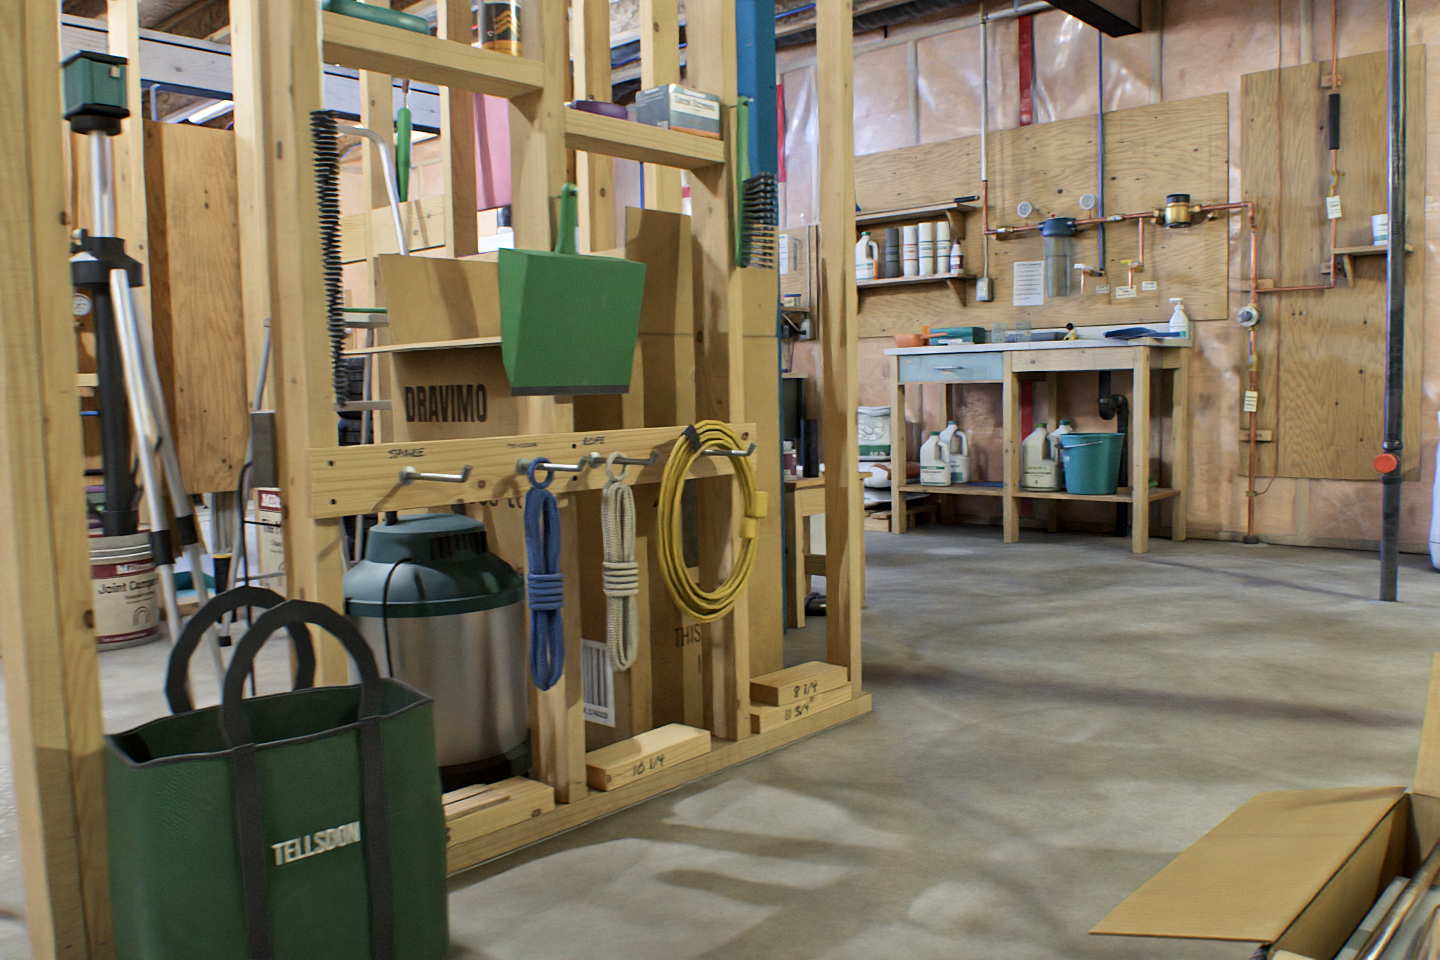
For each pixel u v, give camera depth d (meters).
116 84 1.554
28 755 1.225
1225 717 2.298
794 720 2.217
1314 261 4.454
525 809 1.729
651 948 1.405
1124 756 2.080
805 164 6.107
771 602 2.376
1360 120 4.297
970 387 5.553
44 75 1.192
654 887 1.581
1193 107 4.708
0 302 1.172
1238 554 4.418
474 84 1.665
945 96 5.505
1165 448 4.934
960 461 5.328
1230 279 4.688
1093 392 5.138
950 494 5.602
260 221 3.776
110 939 1.280
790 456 3.271
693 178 2.058
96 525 3.179
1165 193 4.818
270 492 3.677
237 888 1.178
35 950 1.280
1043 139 5.165
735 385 2.052
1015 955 1.362
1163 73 4.804
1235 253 4.680
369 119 3.357
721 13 1.984
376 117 3.374
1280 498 4.643
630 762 1.889
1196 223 4.743
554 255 1.654
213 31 5.461
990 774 2.007
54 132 1.203
